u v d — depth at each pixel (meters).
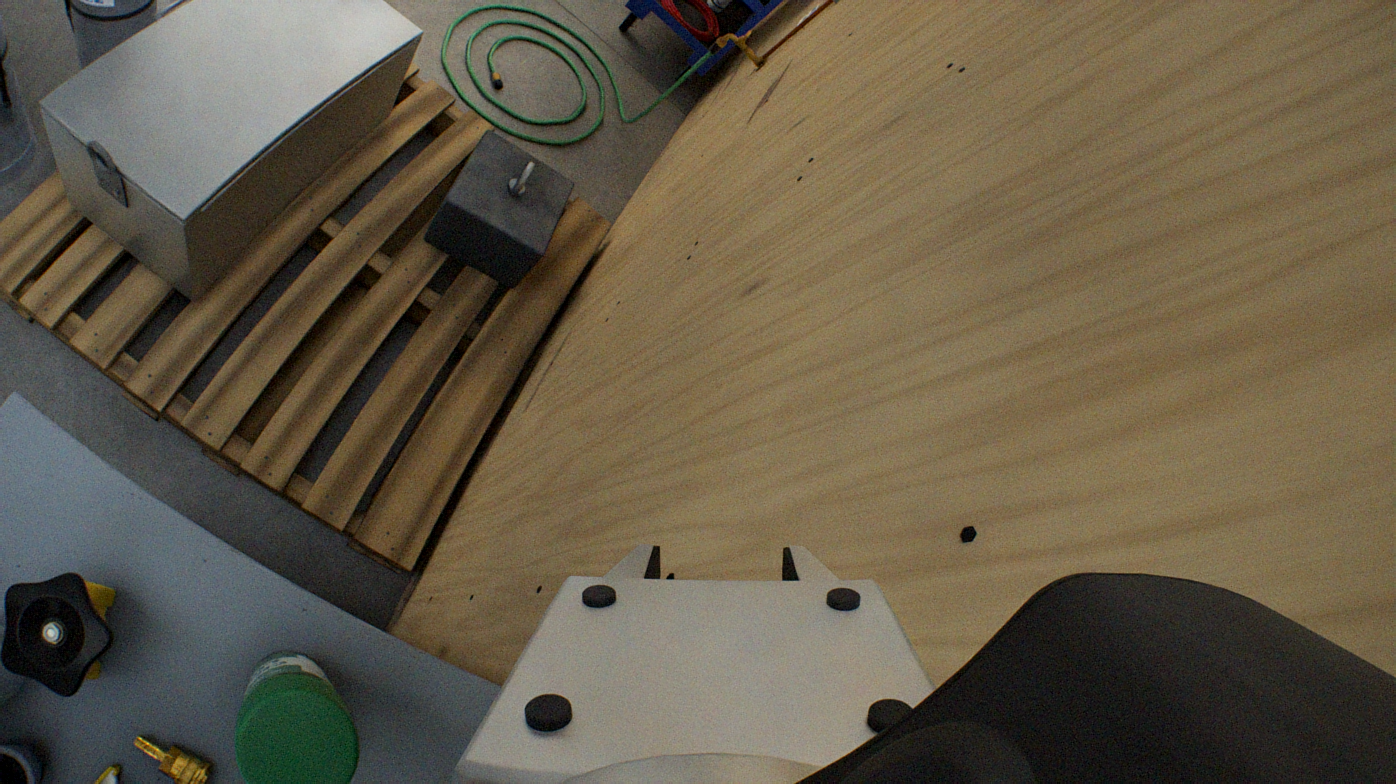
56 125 0.588
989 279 0.363
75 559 0.290
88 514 0.304
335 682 0.398
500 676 0.579
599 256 1.742
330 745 0.229
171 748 0.290
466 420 1.292
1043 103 0.422
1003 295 0.345
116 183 0.670
